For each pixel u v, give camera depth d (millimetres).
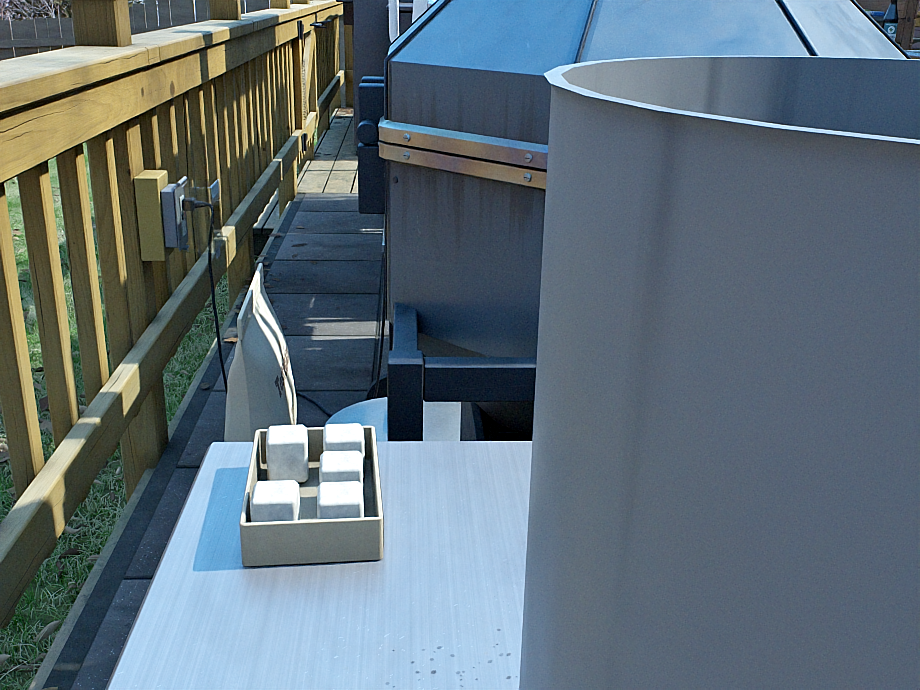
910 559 114
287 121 4653
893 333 108
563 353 158
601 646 155
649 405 135
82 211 1679
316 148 6271
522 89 833
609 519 148
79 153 1656
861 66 230
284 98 4461
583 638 161
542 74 816
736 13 839
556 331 161
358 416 1743
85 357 1773
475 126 879
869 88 232
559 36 833
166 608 536
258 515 577
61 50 1761
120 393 1769
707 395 126
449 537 611
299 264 3707
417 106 921
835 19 904
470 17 909
